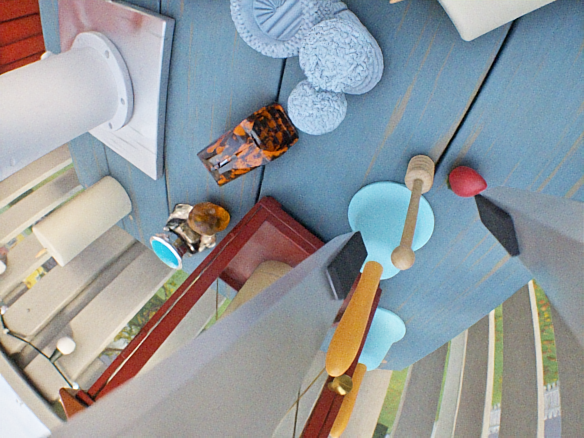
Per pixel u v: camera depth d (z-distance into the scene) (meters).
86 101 0.249
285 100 0.234
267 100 0.241
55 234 0.347
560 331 0.401
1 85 0.179
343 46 0.116
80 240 0.381
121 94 0.280
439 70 0.169
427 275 0.274
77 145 0.444
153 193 0.408
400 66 0.179
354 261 0.079
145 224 0.480
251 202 0.324
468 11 0.095
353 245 0.083
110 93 0.272
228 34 0.217
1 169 0.195
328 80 0.126
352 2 0.167
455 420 0.568
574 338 0.361
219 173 0.234
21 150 0.205
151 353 0.171
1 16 0.666
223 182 0.247
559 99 0.140
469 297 0.265
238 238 0.254
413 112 0.194
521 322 0.524
